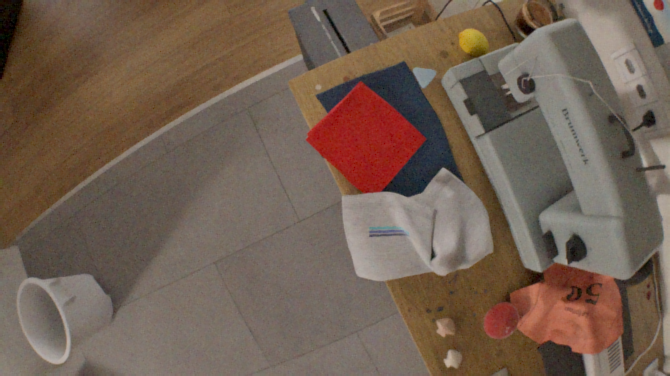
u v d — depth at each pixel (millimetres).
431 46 638
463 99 570
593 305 555
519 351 621
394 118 626
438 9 1236
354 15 995
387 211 614
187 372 1332
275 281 1352
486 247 594
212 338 1340
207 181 1361
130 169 1358
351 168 623
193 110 1369
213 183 1361
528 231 554
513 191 556
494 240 627
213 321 1342
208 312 1343
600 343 553
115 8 1382
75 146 1357
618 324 555
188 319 1341
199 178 1361
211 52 1379
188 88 1372
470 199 622
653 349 624
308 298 1352
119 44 1376
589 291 574
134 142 1362
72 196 1349
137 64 1373
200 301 1344
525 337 622
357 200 620
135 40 1377
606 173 345
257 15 1387
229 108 1372
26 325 949
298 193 1365
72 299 1021
